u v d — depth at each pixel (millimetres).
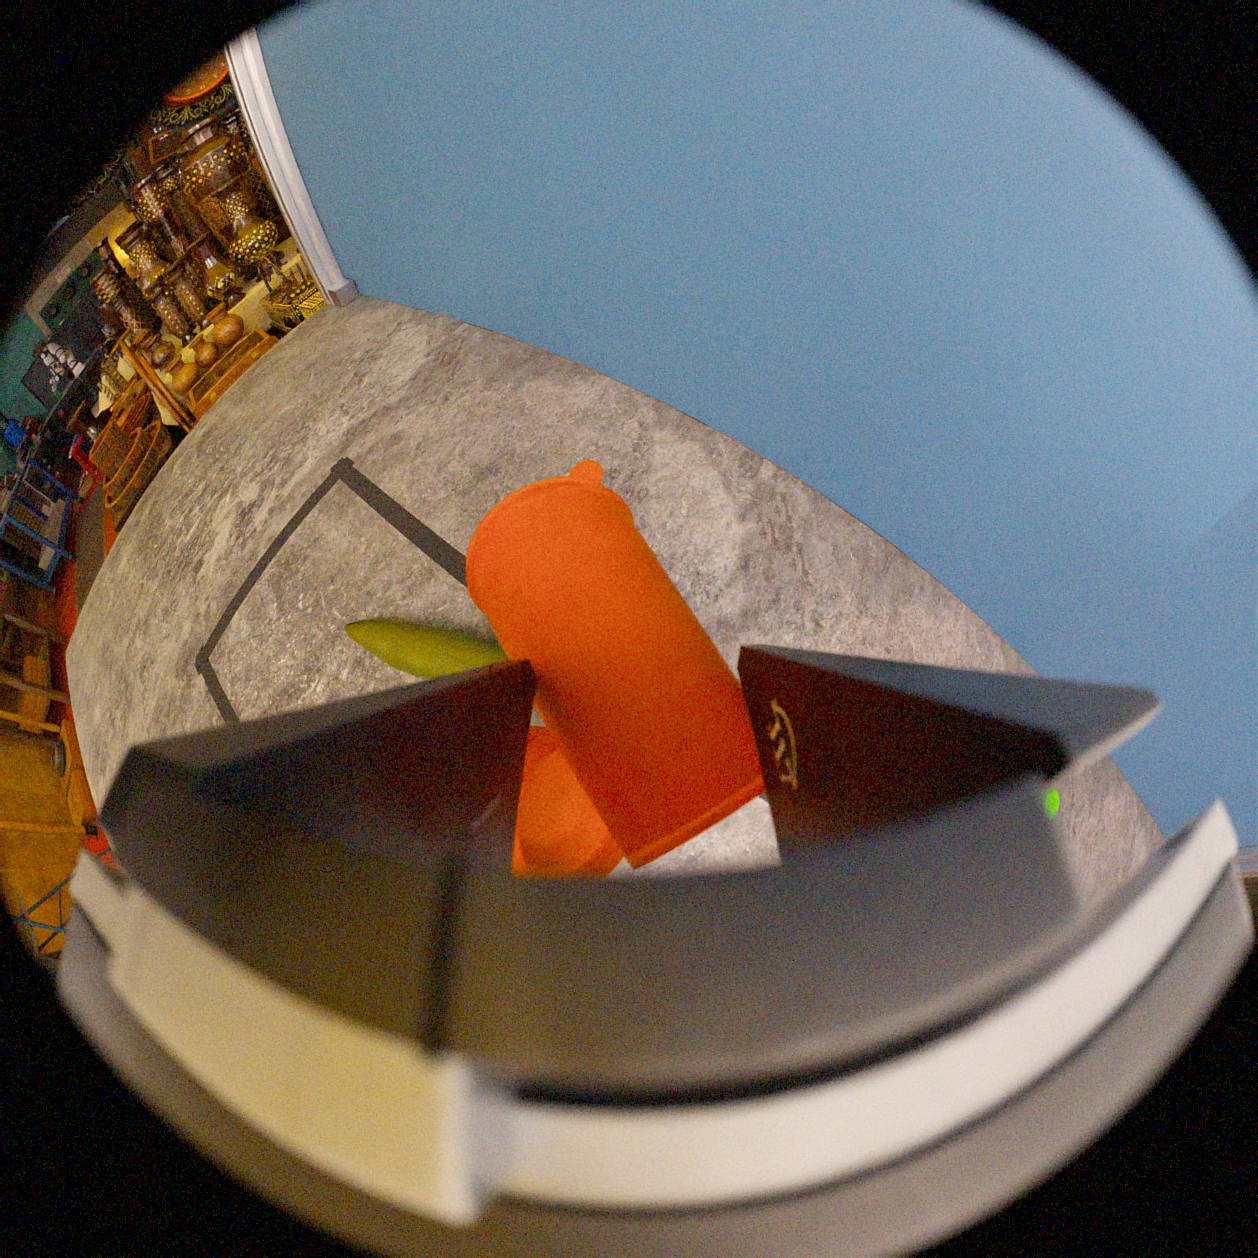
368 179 213
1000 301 111
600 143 145
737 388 280
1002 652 278
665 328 268
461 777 62
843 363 209
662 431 330
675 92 98
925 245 115
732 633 274
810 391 243
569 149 154
